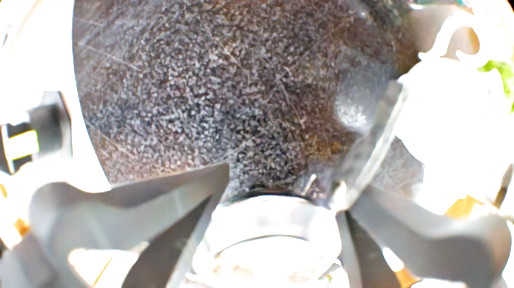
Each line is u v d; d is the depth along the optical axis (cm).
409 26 9.3
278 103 11.3
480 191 66.3
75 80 9.3
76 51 8.5
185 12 8.9
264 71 10.6
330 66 10.6
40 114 15.8
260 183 13.1
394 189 14.4
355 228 5.1
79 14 7.2
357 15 9.3
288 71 10.7
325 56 10.4
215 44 9.9
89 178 25.7
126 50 9.3
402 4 8.5
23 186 31.6
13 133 9.5
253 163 12.5
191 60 10.1
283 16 9.4
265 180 13.0
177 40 9.6
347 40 10.0
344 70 10.7
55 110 19.7
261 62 10.4
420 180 14.5
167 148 11.8
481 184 65.7
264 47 10.1
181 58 10.0
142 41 9.3
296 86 11.0
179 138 11.7
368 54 10.3
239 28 9.6
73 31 7.7
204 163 12.4
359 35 9.9
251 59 10.3
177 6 8.7
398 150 13.0
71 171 24.9
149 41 9.4
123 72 9.8
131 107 10.7
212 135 11.8
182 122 11.3
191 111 11.2
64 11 13.3
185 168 12.4
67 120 20.8
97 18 7.9
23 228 28.0
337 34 9.9
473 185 77.5
